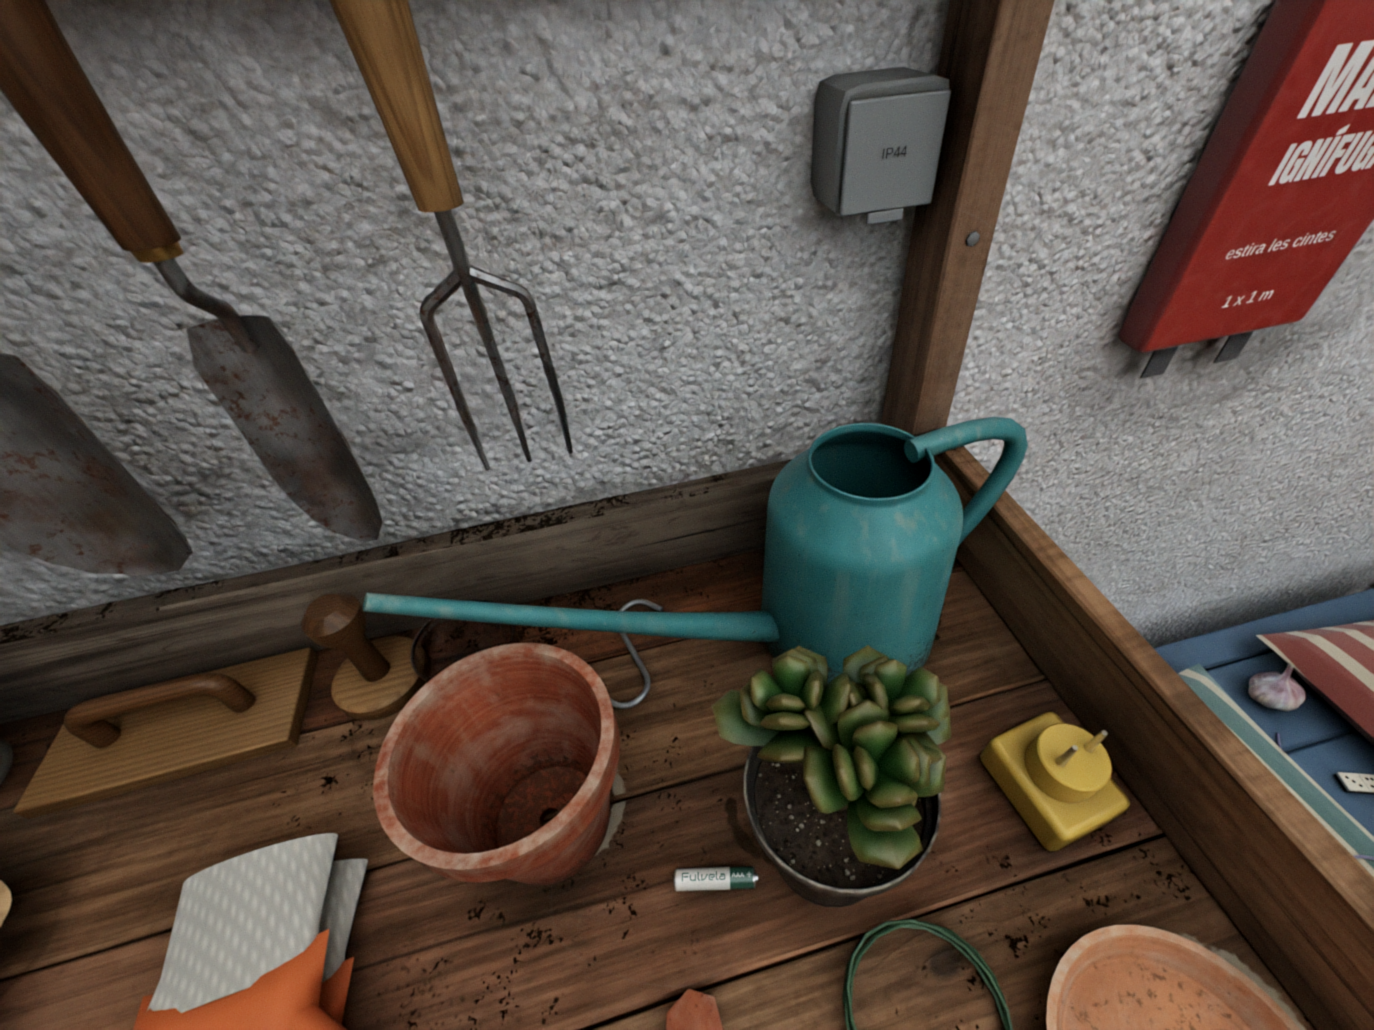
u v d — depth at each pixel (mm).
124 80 281
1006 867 323
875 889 248
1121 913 307
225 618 405
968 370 530
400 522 483
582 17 307
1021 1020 279
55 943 322
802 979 293
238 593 394
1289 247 482
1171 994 281
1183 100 418
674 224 385
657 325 428
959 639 428
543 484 495
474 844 311
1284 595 1058
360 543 486
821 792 205
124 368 359
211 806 369
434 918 320
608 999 291
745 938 307
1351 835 659
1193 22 385
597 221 372
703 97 342
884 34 346
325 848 312
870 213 367
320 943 284
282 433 334
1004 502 417
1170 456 694
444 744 312
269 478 429
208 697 410
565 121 334
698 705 401
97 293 333
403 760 285
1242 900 292
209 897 294
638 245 388
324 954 282
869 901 316
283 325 366
